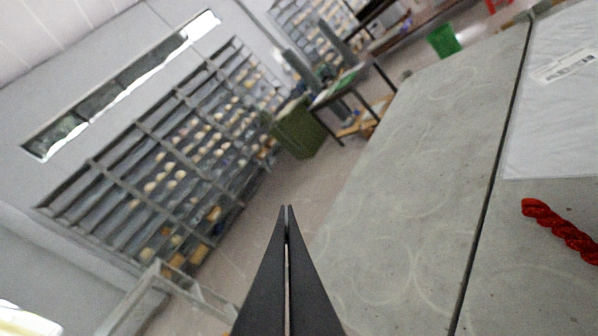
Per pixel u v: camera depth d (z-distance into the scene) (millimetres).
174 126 4770
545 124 444
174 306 4293
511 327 297
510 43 686
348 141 3611
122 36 4978
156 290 4672
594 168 344
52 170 4220
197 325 3143
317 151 4318
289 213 184
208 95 5453
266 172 5681
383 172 715
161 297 4696
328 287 566
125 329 4461
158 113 5146
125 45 4986
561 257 307
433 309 375
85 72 4608
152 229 4854
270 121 4022
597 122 381
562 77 483
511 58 639
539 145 426
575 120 408
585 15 549
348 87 2603
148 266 4662
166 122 5202
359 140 3357
